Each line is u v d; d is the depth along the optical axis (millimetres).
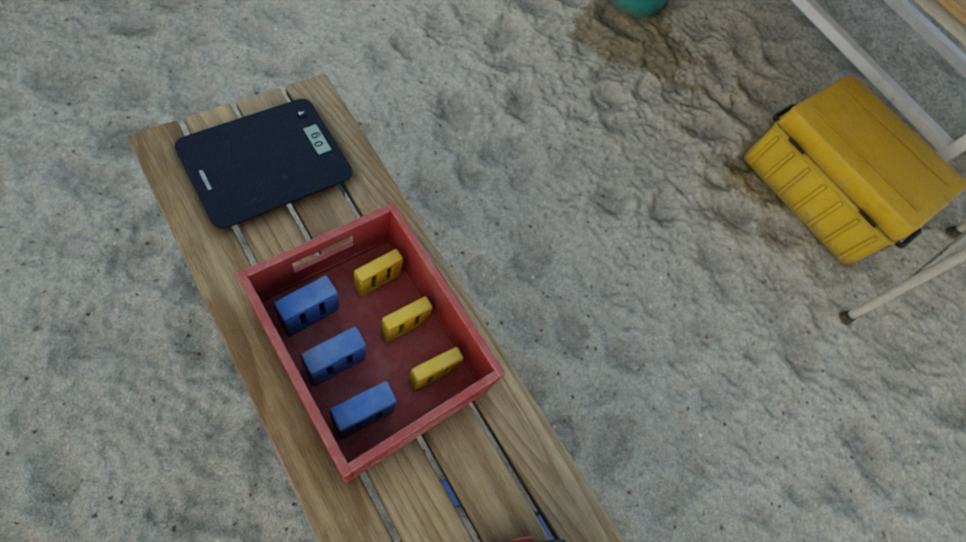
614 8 1990
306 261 813
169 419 1148
